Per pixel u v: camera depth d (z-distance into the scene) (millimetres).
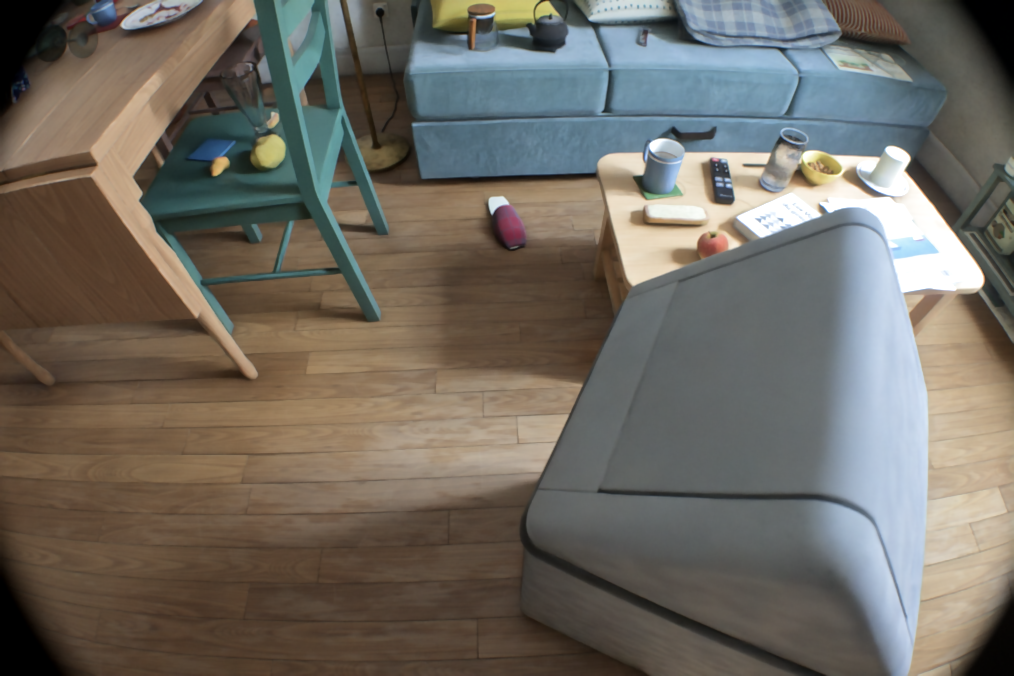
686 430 376
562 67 1431
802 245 424
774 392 339
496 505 1098
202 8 998
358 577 1006
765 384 350
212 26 984
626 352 515
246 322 1410
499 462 1158
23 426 1197
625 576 399
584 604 579
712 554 297
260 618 952
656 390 436
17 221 709
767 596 294
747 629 369
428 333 1383
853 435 281
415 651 925
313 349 1352
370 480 1133
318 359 1332
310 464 1155
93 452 1160
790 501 274
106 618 928
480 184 1782
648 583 386
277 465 1152
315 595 983
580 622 709
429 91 1455
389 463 1157
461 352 1344
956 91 1668
